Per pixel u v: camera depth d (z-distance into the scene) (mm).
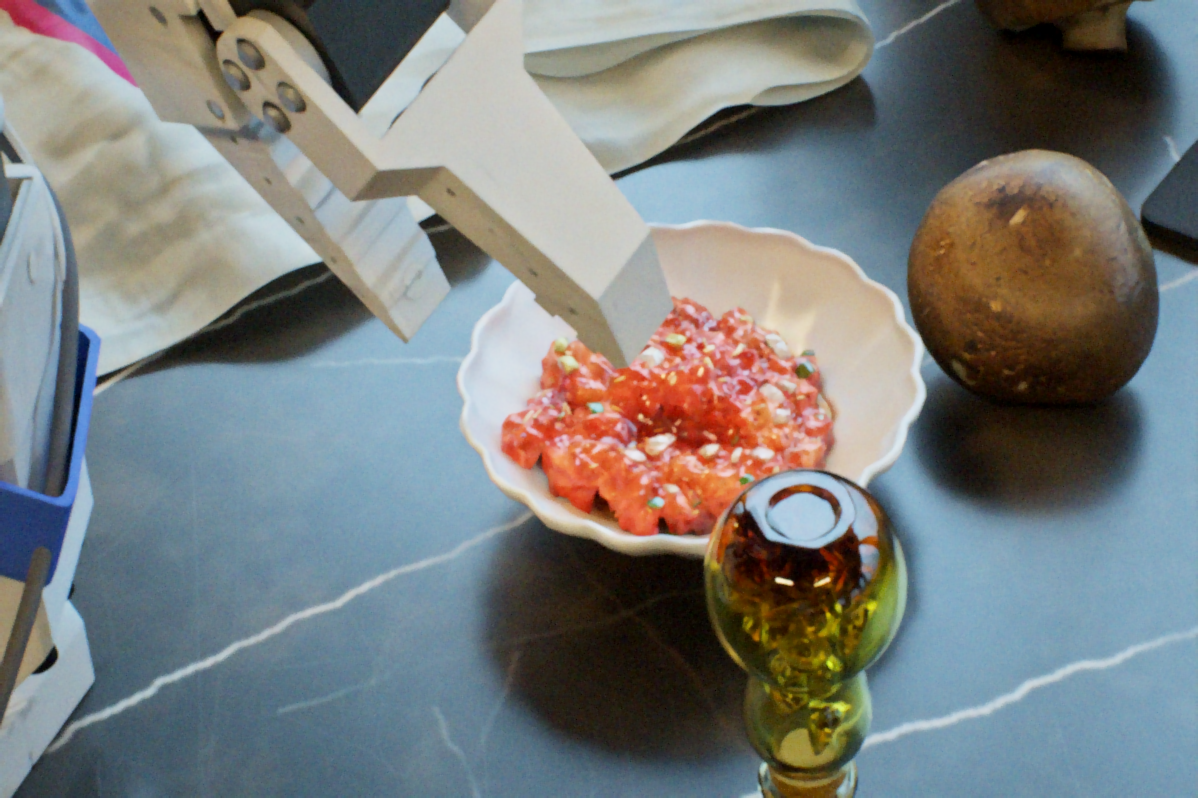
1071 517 679
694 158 791
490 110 529
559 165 532
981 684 642
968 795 619
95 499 705
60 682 646
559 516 656
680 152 793
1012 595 662
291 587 678
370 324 747
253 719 648
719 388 674
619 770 630
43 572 593
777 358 692
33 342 595
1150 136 785
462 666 656
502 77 532
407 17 529
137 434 721
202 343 746
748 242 718
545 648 659
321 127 521
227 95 547
